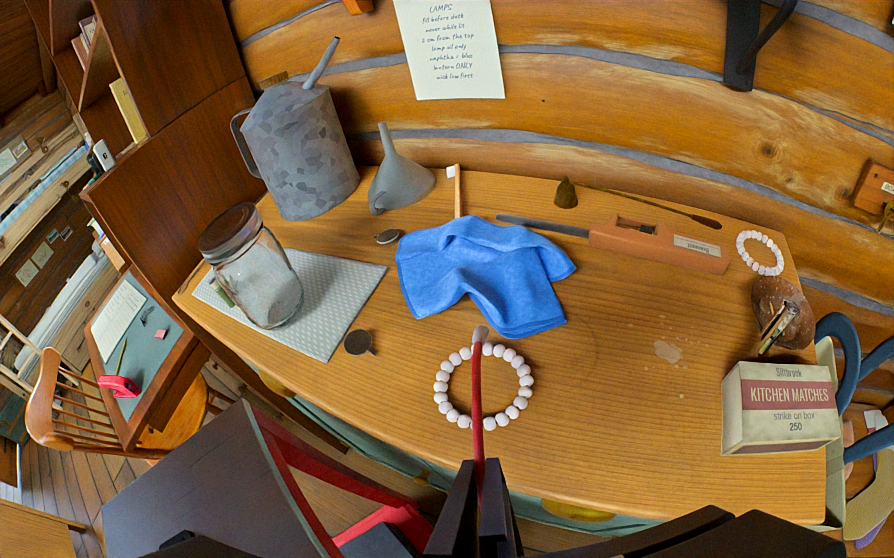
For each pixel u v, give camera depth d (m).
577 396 0.254
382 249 0.416
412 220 0.445
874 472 0.252
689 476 0.182
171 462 0.292
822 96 0.182
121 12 0.217
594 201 0.415
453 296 0.320
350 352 0.312
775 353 0.222
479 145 0.494
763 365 0.189
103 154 0.333
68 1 0.221
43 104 1.108
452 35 0.361
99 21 0.196
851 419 0.367
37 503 0.676
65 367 1.629
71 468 0.928
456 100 0.444
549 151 0.454
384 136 0.435
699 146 0.332
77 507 0.751
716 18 0.206
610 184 0.440
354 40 0.415
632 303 0.303
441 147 0.521
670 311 0.287
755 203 0.337
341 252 0.426
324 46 0.436
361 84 0.476
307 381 0.303
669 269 0.321
